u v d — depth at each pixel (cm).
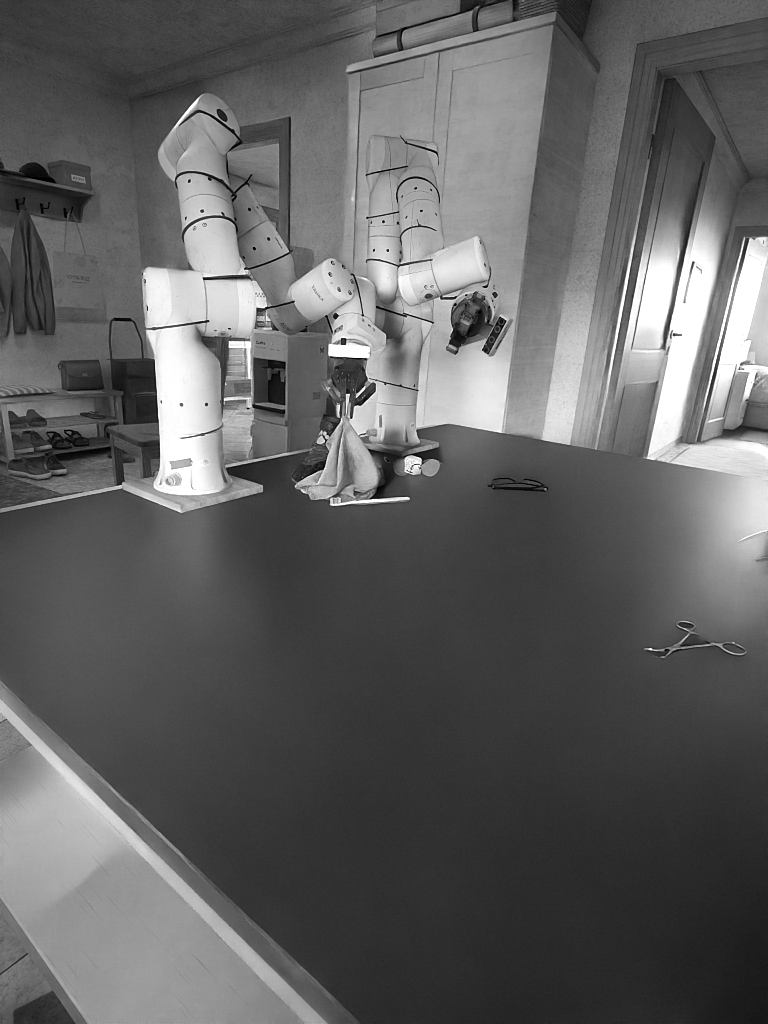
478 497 131.2
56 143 379.1
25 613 71.1
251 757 50.5
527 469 160.2
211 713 55.7
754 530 120.6
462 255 130.2
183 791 46.5
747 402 734.8
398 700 59.4
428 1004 33.1
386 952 35.7
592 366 256.2
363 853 42.1
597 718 58.6
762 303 877.5
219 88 354.9
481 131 216.7
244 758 50.4
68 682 58.8
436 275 133.3
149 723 53.8
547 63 197.5
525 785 49.4
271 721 55.1
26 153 367.2
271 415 333.8
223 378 288.7
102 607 73.6
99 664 62.1
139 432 285.7
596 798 48.5
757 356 896.0
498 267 224.4
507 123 210.4
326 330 346.1
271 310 137.8
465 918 38.0
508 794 48.3
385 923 37.4
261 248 128.7
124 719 54.1
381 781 48.8
